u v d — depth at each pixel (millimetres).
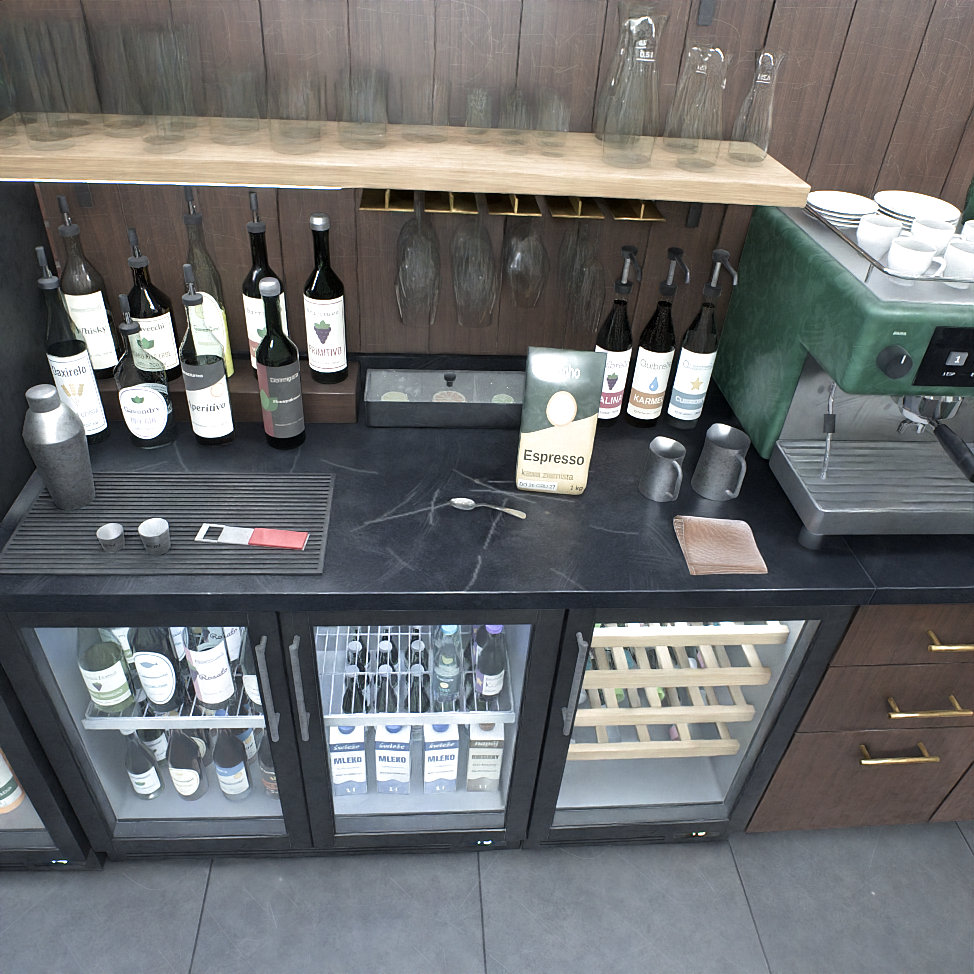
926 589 1265
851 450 1362
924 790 1700
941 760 1629
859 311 1085
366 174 1136
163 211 1408
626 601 1230
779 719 1491
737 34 1296
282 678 1316
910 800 1722
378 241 1472
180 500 1315
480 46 1283
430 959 1598
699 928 1678
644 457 1514
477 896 1707
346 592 1179
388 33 1262
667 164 1235
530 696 1391
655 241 1509
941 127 1406
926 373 1114
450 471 1439
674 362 1666
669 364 1508
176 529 1257
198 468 1401
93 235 1425
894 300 1075
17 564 1175
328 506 1331
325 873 1727
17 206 1309
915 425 1375
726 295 1584
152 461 1409
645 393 1535
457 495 1383
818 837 1862
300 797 1538
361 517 1320
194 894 1671
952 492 1280
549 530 1322
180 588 1163
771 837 1857
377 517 1322
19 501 1298
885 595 1266
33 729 1377
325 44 1265
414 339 1601
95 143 1149
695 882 1759
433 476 1424
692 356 1496
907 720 1527
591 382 1269
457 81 1313
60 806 1482
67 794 1483
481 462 1468
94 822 1548
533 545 1289
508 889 1724
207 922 1626
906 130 1406
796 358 1282
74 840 1548
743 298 1475
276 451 1456
